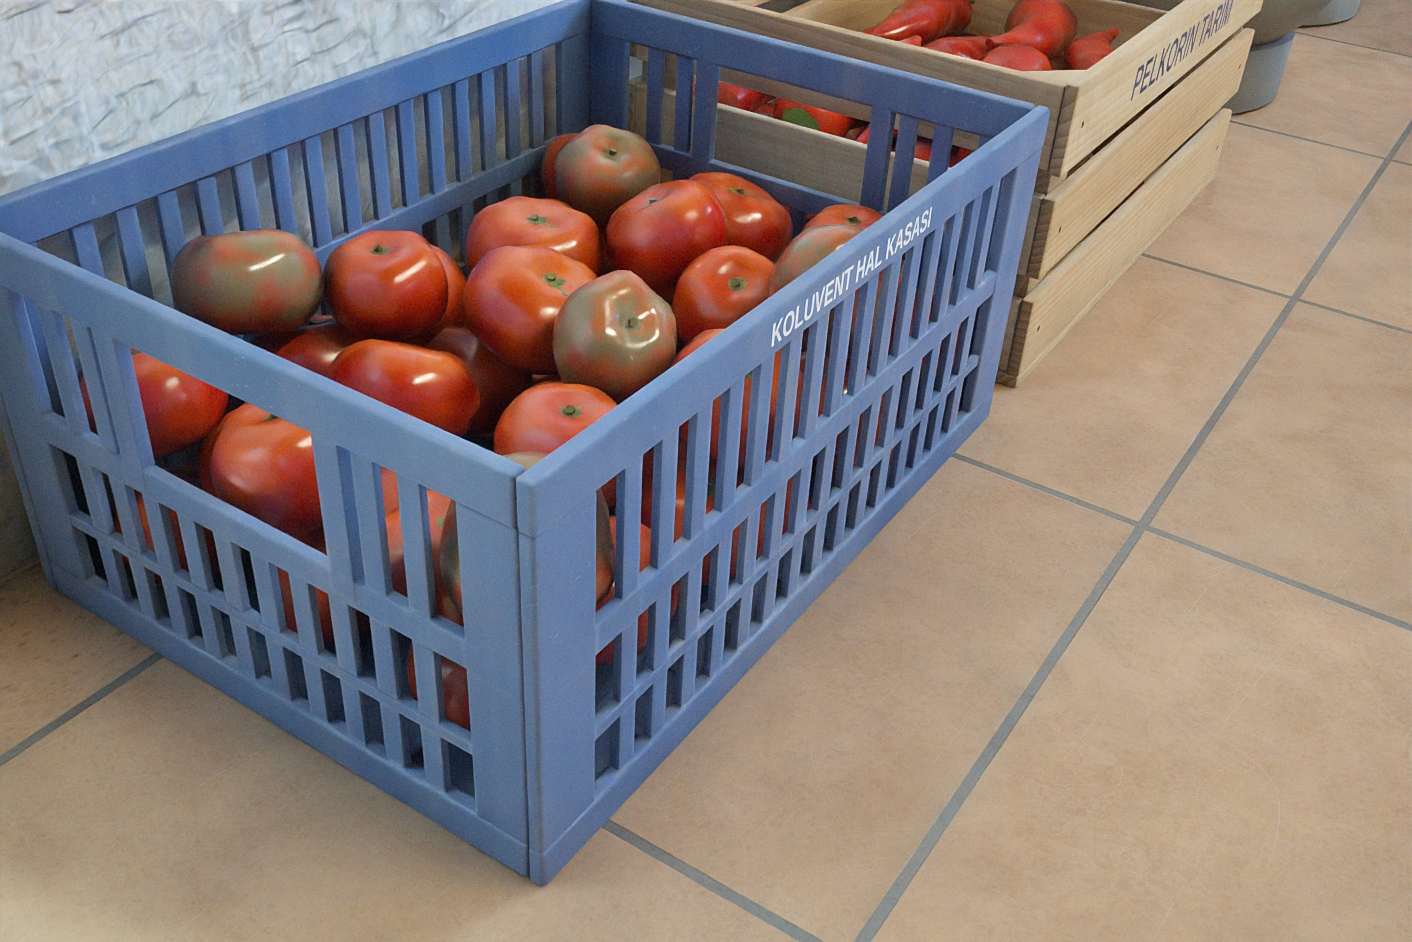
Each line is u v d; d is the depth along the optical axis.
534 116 0.824
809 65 0.763
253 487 0.532
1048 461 0.779
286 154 0.671
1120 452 0.790
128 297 0.493
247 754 0.569
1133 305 0.942
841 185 0.844
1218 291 0.967
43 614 0.632
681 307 0.685
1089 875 0.540
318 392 0.451
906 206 0.593
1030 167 0.712
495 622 0.456
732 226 0.760
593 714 0.504
